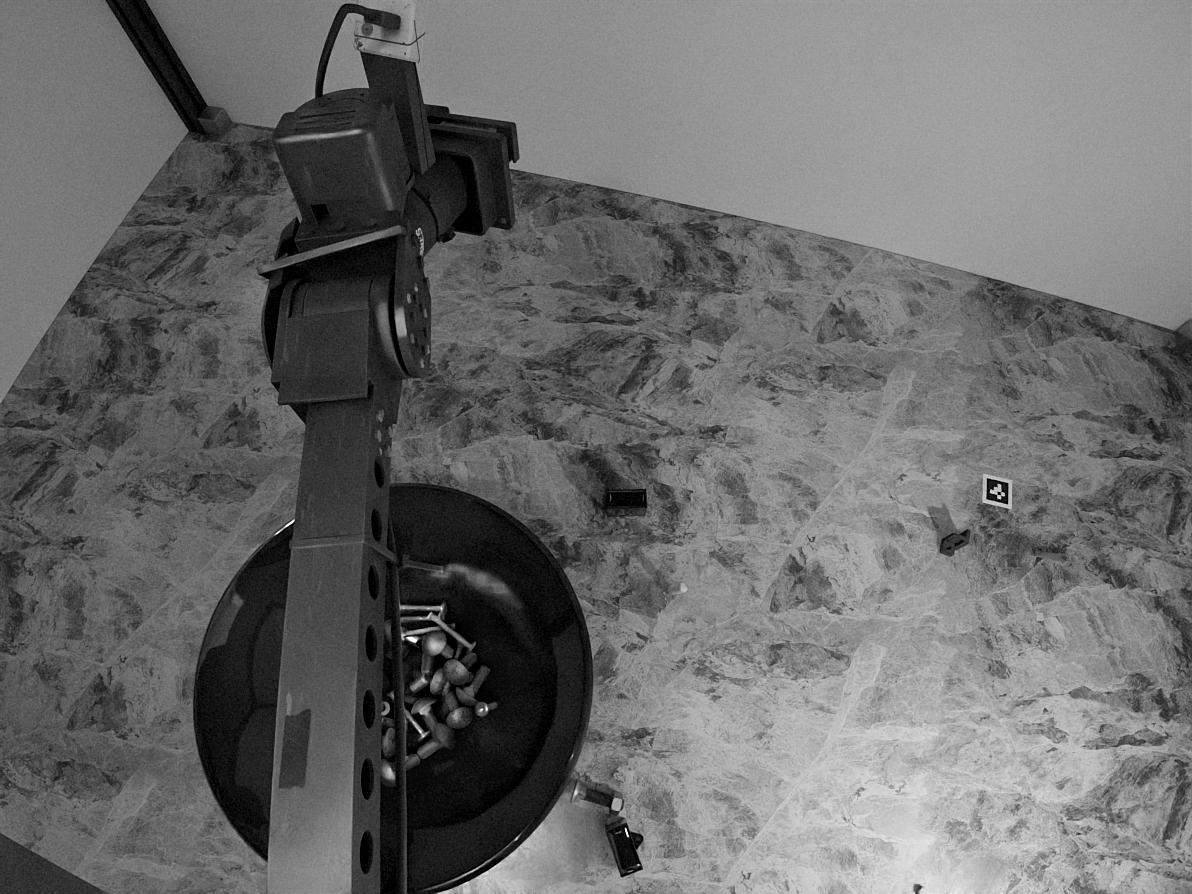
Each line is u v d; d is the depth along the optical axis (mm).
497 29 838
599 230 1018
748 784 703
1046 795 685
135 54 974
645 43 800
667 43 792
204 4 907
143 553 816
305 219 341
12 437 887
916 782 698
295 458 869
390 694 710
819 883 660
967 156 804
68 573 805
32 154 856
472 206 458
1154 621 761
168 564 810
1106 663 743
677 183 1002
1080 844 661
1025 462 853
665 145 941
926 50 698
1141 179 741
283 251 347
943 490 839
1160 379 903
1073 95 682
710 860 672
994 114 739
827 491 841
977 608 776
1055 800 682
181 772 709
